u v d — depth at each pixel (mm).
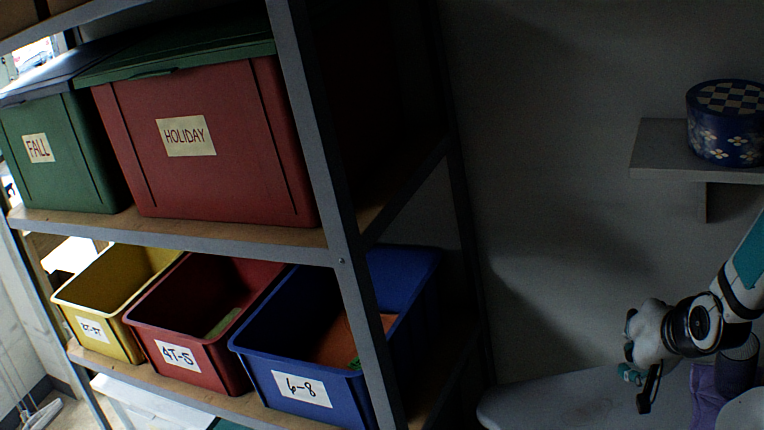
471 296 1495
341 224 937
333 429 1266
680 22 1001
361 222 1028
